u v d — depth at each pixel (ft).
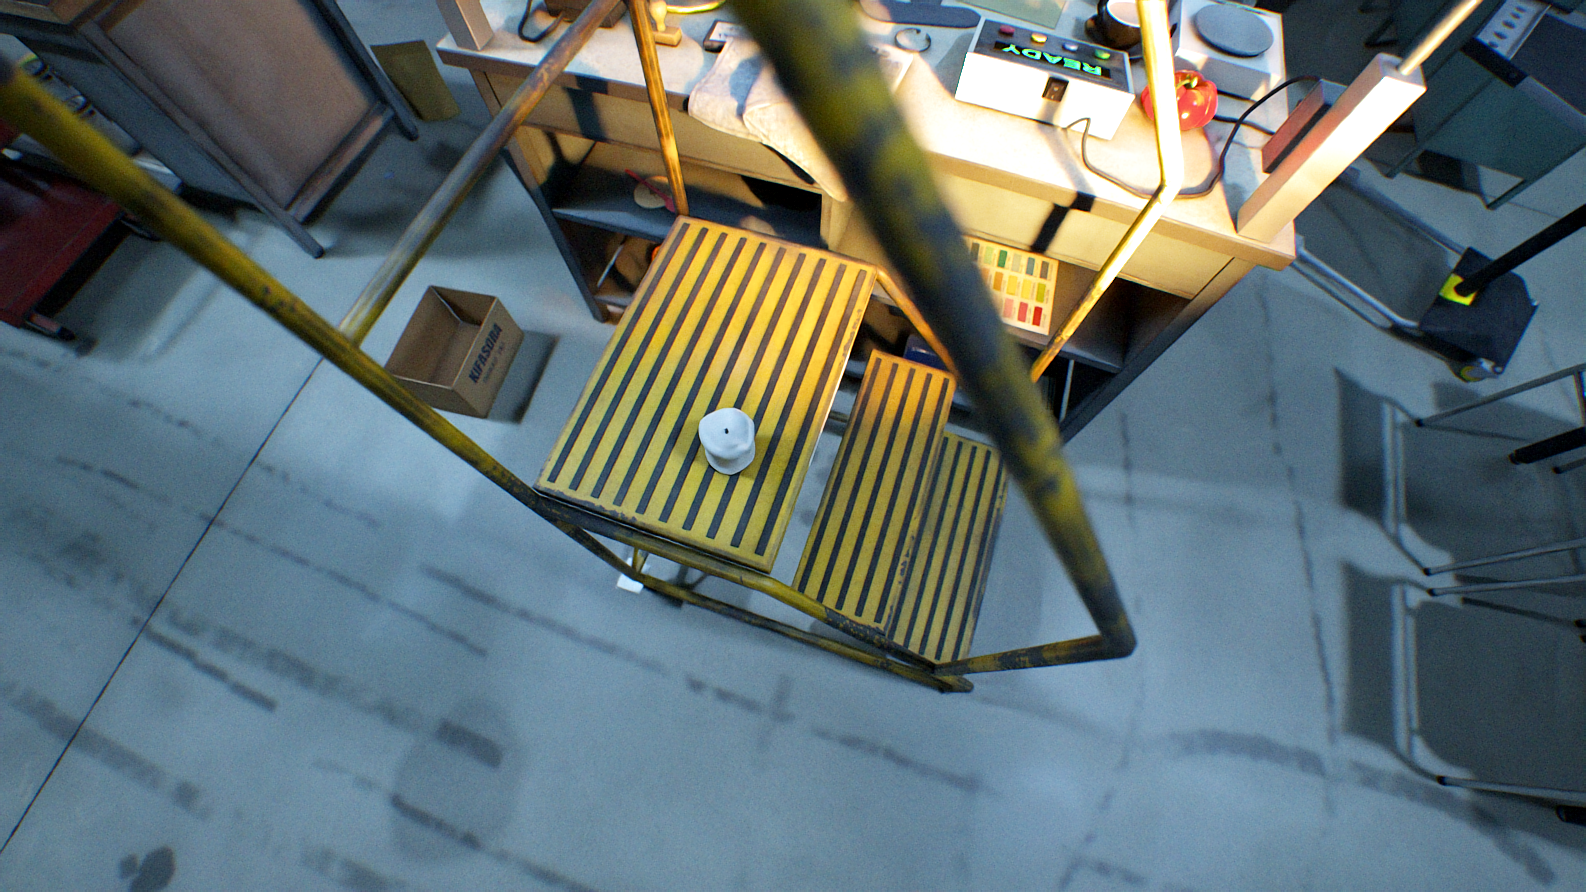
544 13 3.342
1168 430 5.630
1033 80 2.788
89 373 5.864
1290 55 7.899
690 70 3.123
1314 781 4.459
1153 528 5.264
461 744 4.578
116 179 0.943
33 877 4.130
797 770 4.539
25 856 4.182
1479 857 4.223
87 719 4.579
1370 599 5.007
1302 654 4.836
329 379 5.823
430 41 7.882
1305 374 5.881
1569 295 6.339
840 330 3.092
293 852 4.255
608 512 2.732
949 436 4.691
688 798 4.458
